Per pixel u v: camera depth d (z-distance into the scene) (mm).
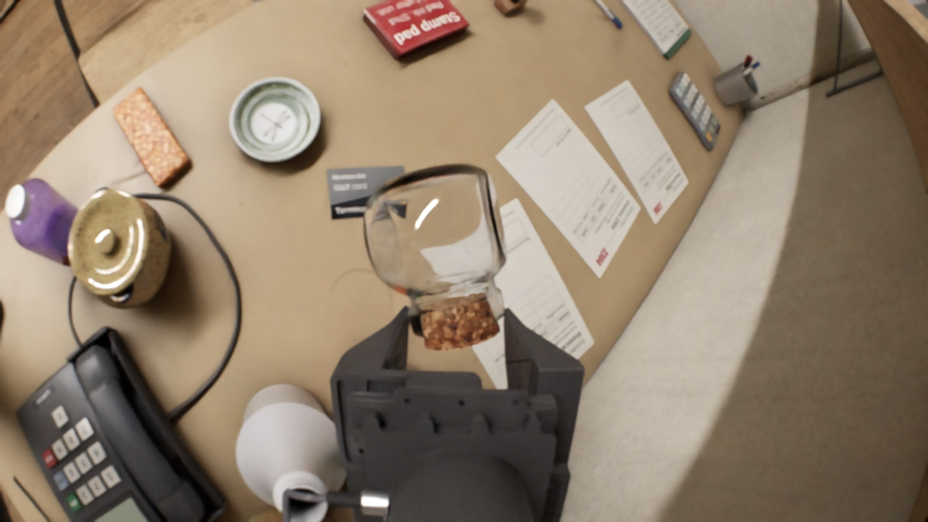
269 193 405
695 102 745
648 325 549
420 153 483
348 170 443
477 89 531
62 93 801
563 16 634
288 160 418
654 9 768
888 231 279
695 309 496
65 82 806
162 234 305
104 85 540
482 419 153
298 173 421
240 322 375
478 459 150
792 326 336
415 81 495
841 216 373
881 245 280
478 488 133
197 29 636
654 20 754
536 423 153
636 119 661
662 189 658
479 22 554
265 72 417
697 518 255
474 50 541
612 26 690
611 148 618
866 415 188
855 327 258
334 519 376
